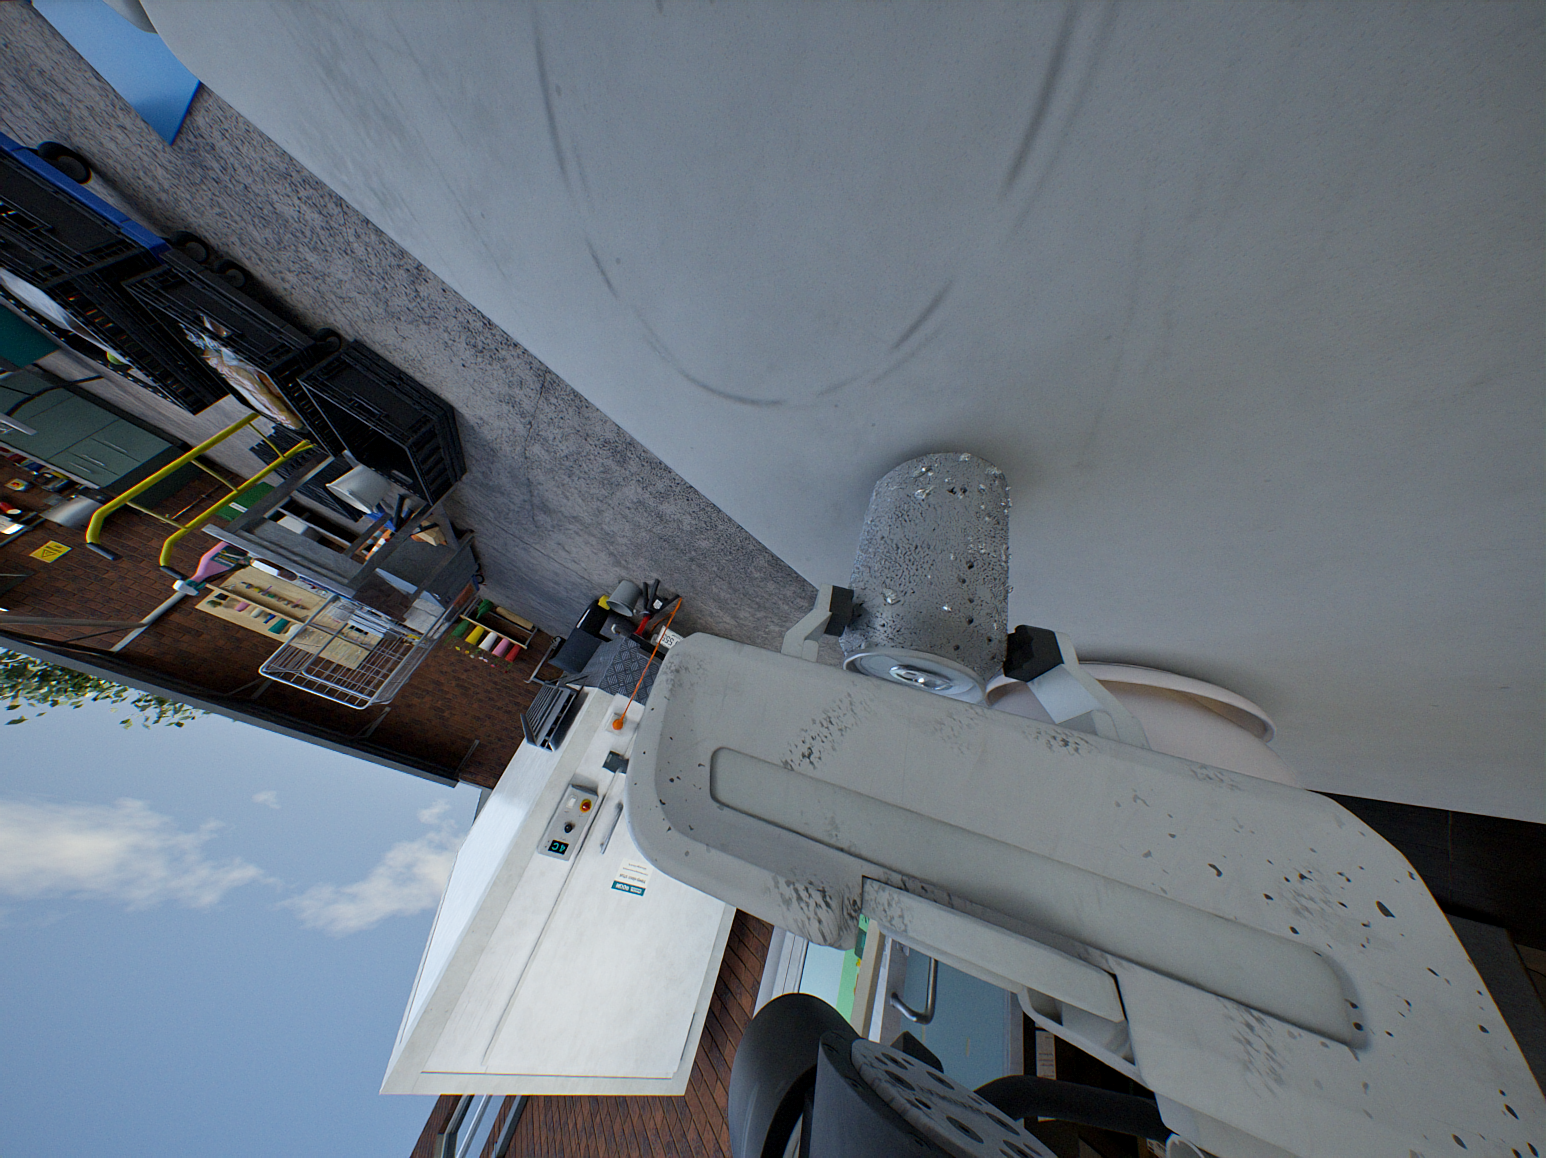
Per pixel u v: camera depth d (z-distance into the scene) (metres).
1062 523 0.186
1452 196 0.083
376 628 3.384
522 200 0.155
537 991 1.607
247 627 4.512
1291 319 0.105
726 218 0.135
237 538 1.587
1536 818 0.234
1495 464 0.114
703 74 0.109
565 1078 1.614
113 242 1.102
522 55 0.119
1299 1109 0.062
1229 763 0.200
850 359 0.159
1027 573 0.223
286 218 1.042
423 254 0.195
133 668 3.954
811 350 0.162
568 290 0.181
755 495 0.257
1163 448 0.143
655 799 0.091
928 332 0.141
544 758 2.194
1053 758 0.098
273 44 0.142
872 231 0.123
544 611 4.668
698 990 1.971
